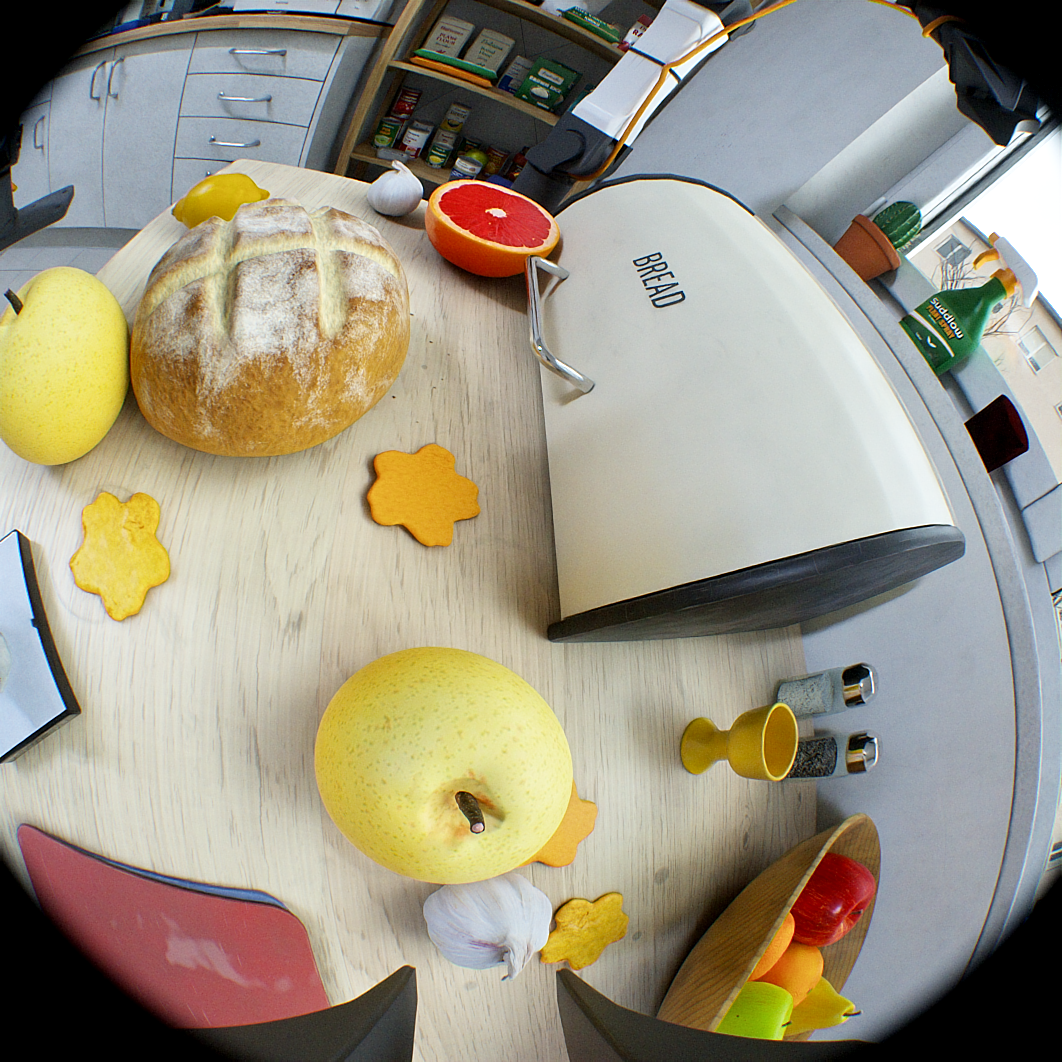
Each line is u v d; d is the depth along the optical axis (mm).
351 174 1099
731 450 156
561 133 293
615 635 184
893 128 225
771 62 374
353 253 127
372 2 347
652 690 212
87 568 86
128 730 76
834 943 112
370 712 87
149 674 92
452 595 179
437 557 183
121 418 117
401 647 156
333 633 144
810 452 142
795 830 218
